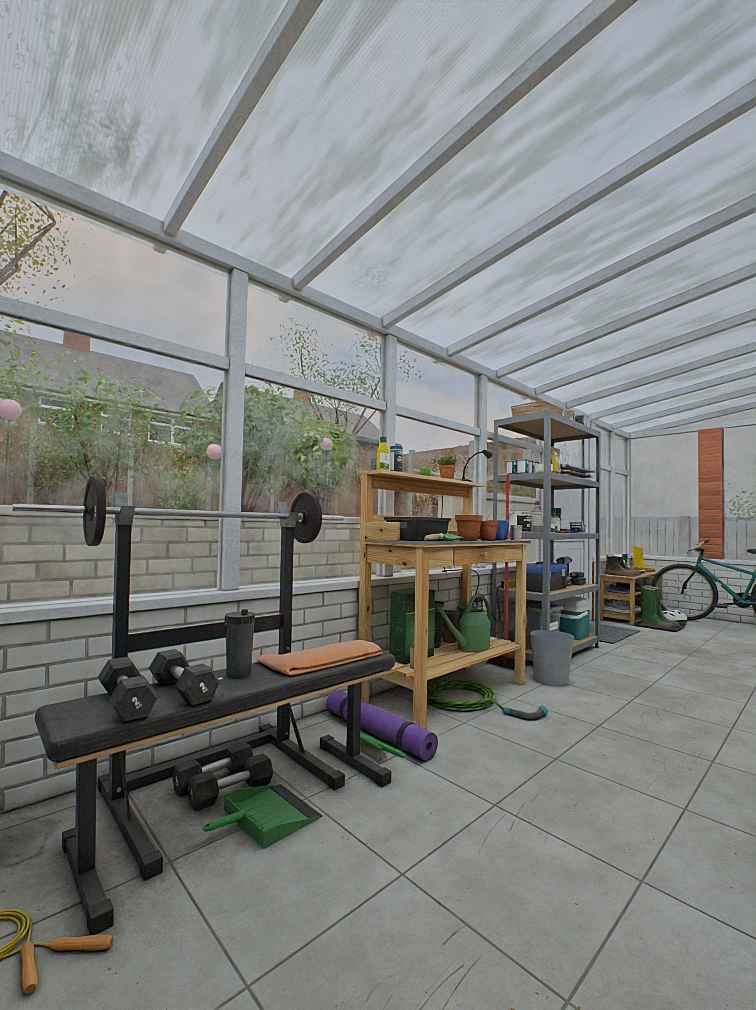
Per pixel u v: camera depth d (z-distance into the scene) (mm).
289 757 1770
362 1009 831
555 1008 836
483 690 2469
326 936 987
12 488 8061
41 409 3395
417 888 1129
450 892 1117
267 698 1331
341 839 1306
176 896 1084
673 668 2997
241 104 1276
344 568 4287
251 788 1500
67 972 881
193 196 1580
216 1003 835
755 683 2703
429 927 1015
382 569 2566
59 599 2735
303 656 1547
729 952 947
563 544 4189
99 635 1562
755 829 1357
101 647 1562
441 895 1108
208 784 1438
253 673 1458
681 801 1506
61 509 1321
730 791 1563
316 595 2197
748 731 2042
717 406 4692
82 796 1100
